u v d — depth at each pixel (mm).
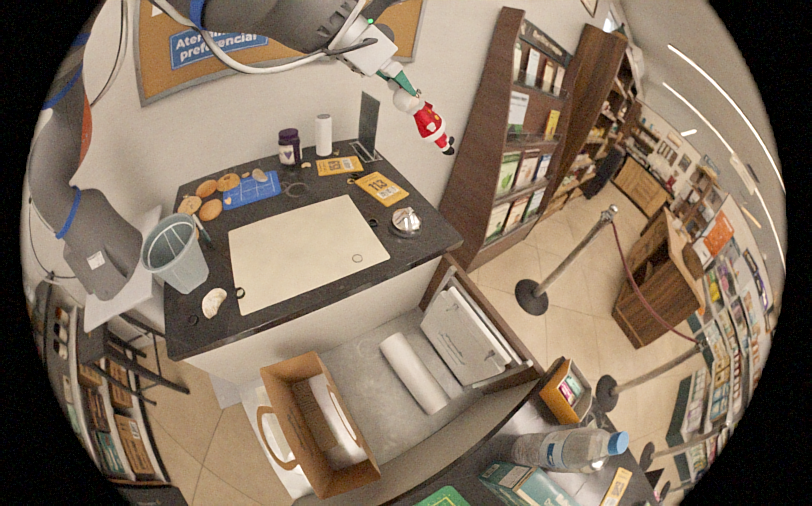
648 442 627
